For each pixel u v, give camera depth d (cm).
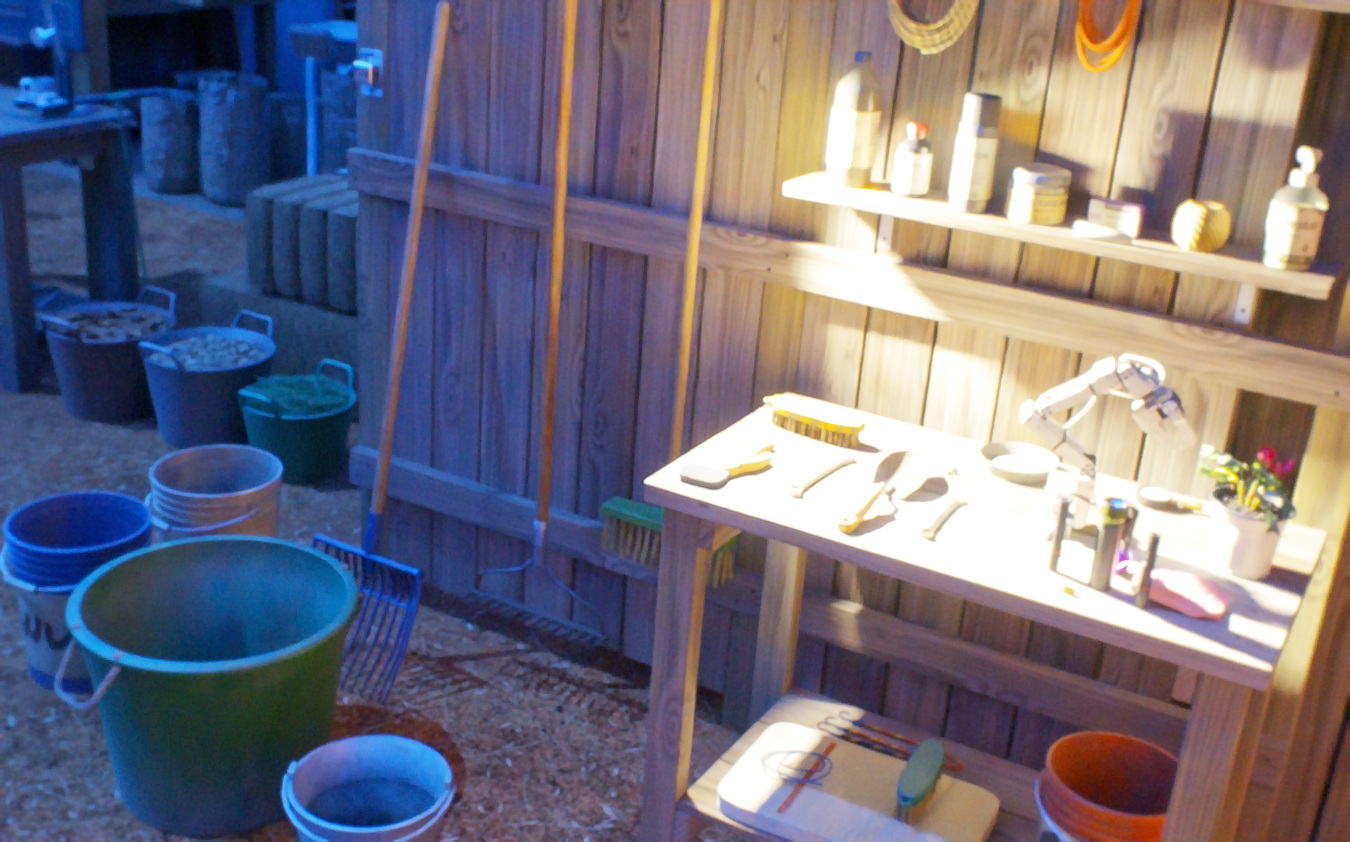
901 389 294.9
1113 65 257.2
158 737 280.6
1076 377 294.7
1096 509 254.8
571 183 319.7
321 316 484.7
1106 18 255.6
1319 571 264.4
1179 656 214.2
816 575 317.3
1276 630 218.8
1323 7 235.1
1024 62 264.6
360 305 359.9
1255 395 278.0
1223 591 229.4
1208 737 218.6
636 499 335.4
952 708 310.1
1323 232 264.1
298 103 747.4
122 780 293.5
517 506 348.4
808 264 292.8
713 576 313.3
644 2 298.6
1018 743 304.7
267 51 887.3
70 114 492.2
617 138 310.8
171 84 868.7
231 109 714.4
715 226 301.0
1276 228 240.1
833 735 297.5
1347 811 292.1
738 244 299.3
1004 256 276.7
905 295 284.5
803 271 293.8
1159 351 263.5
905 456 262.0
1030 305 272.8
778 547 300.1
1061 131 264.9
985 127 256.9
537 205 321.0
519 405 344.4
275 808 295.4
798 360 305.5
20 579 327.2
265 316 477.3
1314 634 268.1
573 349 332.1
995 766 291.3
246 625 324.0
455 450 358.2
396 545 377.4
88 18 515.6
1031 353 279.5
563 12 296.2
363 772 283.9
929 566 230.4
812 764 281.9
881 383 296.7
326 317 483.8
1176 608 221.2
